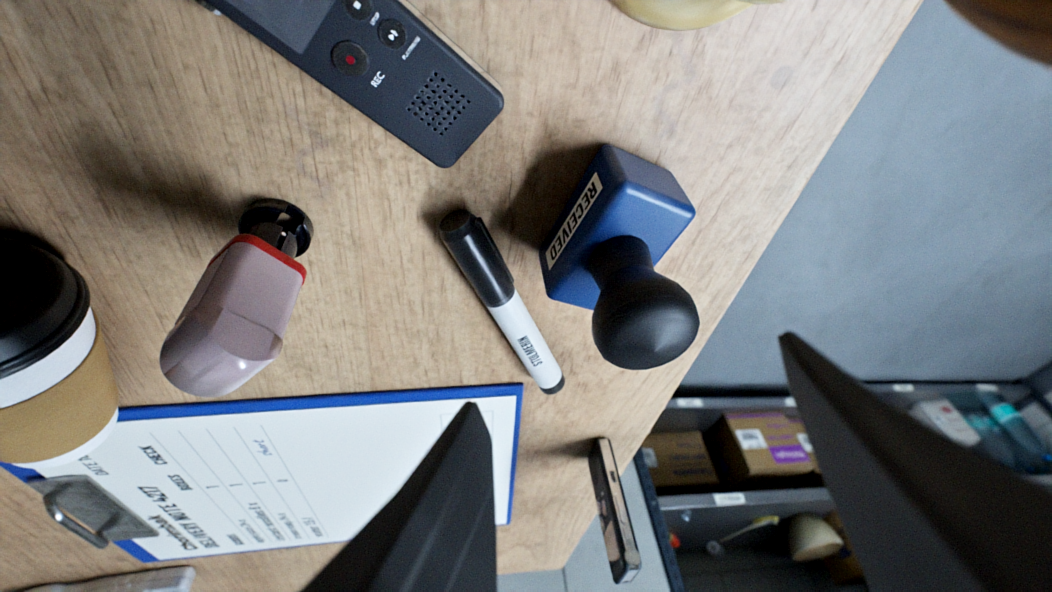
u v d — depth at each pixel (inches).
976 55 45.49
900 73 45.74
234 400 10.92
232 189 7.40
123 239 7.75
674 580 54.29
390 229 8.29
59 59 5.92
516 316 9.31
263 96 6.53
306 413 11.33
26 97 6.16
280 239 7.40
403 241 8.50
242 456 12.25
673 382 12.85
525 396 12.39
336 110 6.79
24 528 13.69
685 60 6.94
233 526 14.90
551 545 20.48
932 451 2.25
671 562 55.66
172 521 14.16
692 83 7.20
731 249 9.70
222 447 11.85
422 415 12.03
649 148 7.86
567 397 12.68
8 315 6.49
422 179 7.71
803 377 3.18
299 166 7.29
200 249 8.07
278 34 5.60
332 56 5.84
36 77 6.02
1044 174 57.18
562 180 8.07
